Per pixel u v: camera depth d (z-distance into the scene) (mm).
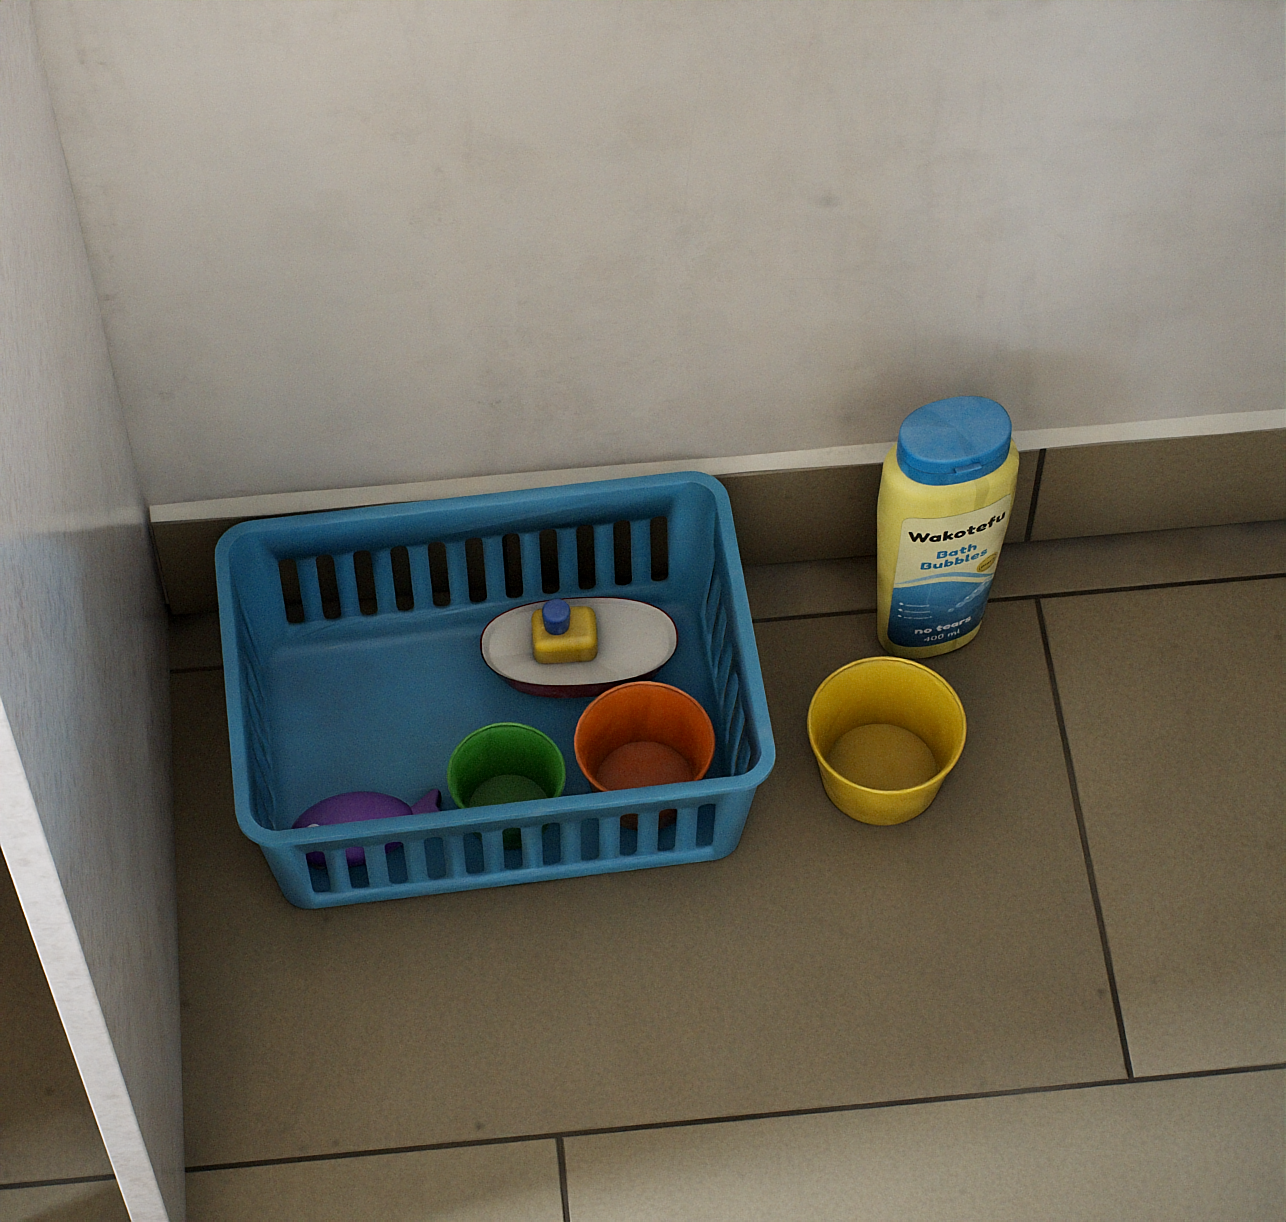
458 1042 1751
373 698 1861
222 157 1578
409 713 1856
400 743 1845
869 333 1747
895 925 1786
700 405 1787
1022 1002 1761
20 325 1341
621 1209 1699
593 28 1528
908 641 1856
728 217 1654
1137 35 1569
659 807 1727
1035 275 1719
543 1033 1753
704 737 1798
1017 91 1595
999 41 1563
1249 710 1858
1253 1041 1748
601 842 1758
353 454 1794
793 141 1610
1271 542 1918
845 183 1641
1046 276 1721
